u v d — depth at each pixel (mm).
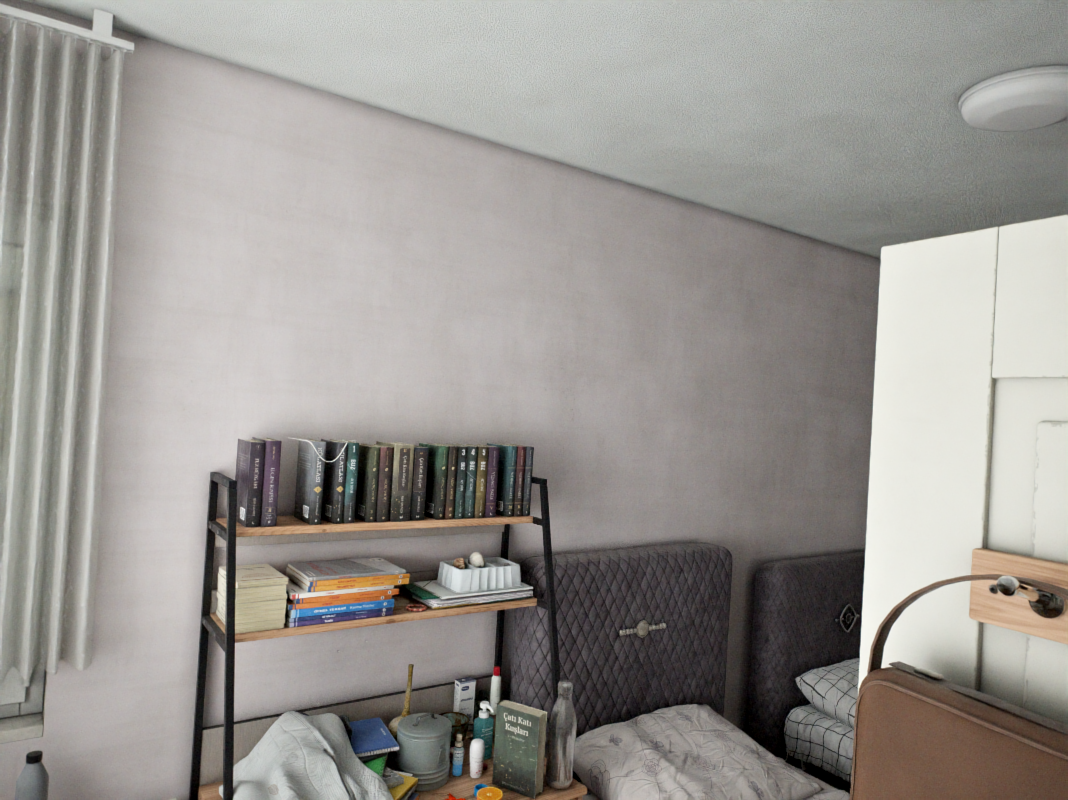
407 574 2155
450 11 1736
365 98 2265
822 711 3193
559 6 1687
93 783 1925
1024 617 585
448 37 1859
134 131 1945
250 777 1887
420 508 2236
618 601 2673
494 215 2584
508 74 2045
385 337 2362
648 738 2490
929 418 673
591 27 1770
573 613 2558
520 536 2677
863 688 623
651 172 2792
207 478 2067
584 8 1689
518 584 2402
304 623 1984
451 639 2524
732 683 3363
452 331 2500
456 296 2505
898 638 687
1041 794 499
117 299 1932
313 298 2226
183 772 2048
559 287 2753
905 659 680
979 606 615
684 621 2866
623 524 2962
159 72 1976
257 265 2131
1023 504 608
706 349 3216
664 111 2230
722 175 2779
